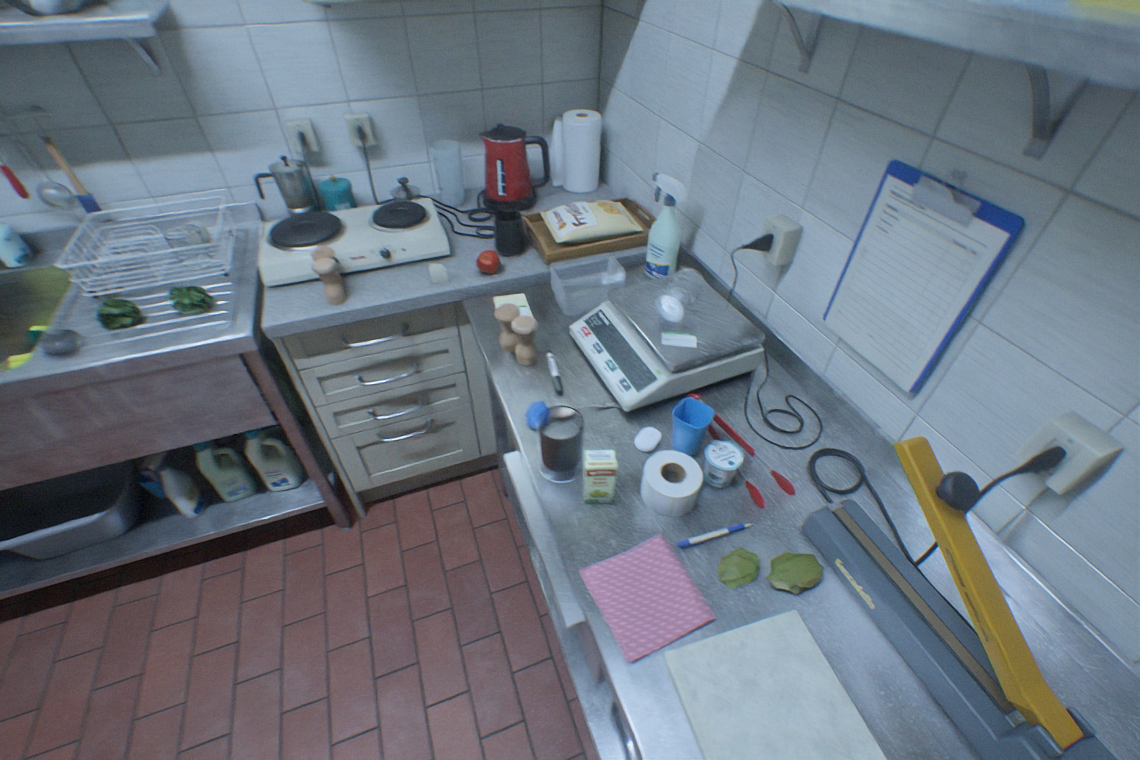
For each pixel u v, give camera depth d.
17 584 1.495
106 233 1.508
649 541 0.849
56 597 1.669
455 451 1.842
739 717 0.662
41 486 1.653
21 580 1.504
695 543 0.859
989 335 0.762
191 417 1.314
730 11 1.099
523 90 1.685
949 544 0.639
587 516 0.895
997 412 0.778
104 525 1.543
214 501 1.700
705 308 1.160
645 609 0.774
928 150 0.781
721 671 0.701
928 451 0.669
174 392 1.254
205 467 1.567
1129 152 0.576
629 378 1.078
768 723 0.658
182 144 1.460
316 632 1.596
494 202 1.679
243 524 1.642
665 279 1.245
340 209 1.592
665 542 0.844
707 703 0.673
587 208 1.528
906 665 0.726
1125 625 0.688
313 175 1.628
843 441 1.020
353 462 1.690
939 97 0.748
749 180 1.168
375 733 1.407
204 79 1.386
